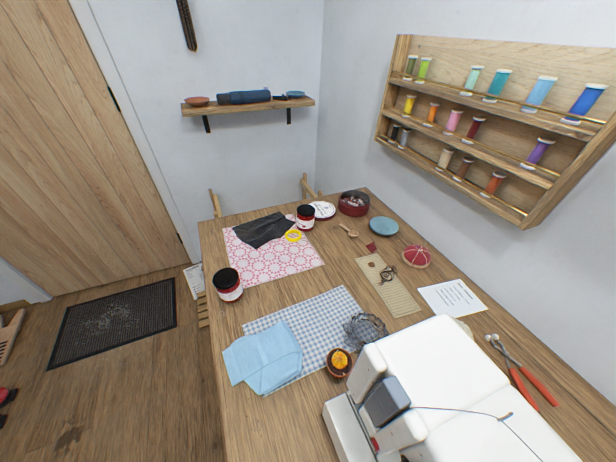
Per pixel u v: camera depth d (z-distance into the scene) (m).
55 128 0.987
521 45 0.467
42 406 1.078
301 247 0.788
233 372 0.502
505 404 0.223
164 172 1.253
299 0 1.007
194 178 1.332
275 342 0.545
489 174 0.579
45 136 0.991
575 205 0.458
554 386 0.496
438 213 0.757
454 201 0.694
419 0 0.644
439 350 0.259
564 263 0.495
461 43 0.565
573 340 0.513
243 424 0.442
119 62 0.930
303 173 1.535
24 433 1.008
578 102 0.393
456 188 0.615
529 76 0.467
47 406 1.079
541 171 0.473
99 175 1.154
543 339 0.567
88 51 0.883
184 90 1.061
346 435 0.367
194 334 1.334
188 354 1.254
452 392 0.230
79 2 0.795
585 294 0.477
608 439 0.434
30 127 0.957
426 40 0.643
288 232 0.828
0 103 0.887
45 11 0.791
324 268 0.724
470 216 0.660
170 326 1.363
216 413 1.068
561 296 0.514
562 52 0.419
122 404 1.088
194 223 1.518
